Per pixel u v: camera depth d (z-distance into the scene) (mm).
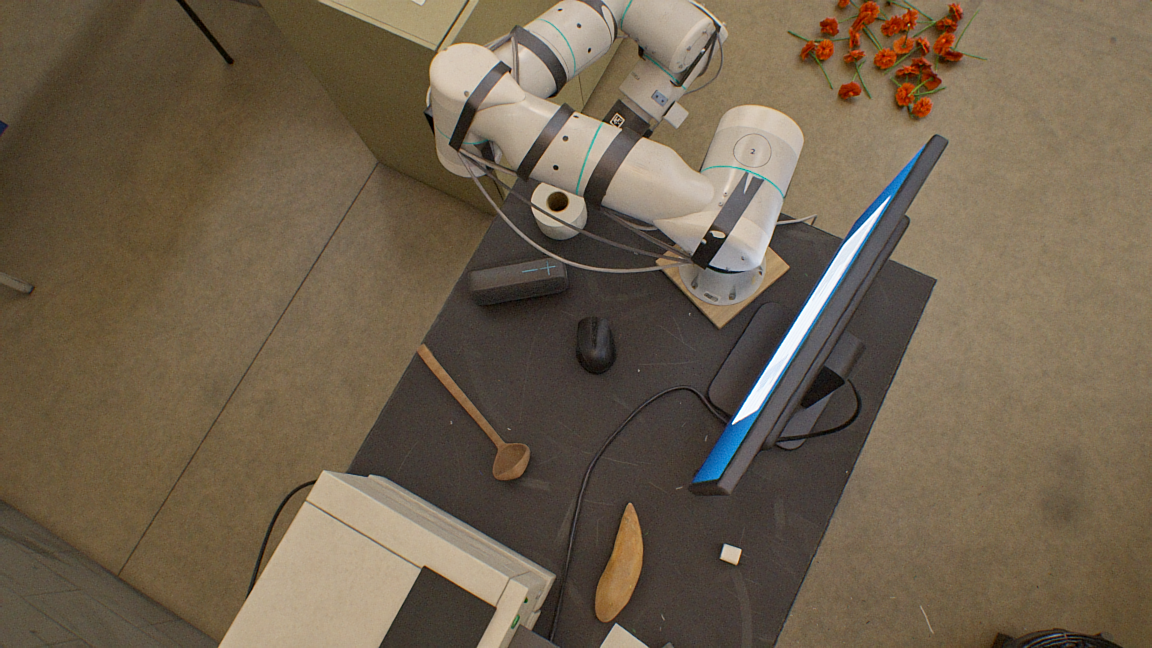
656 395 1312
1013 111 2301
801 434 1267
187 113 2578
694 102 2410
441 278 2332
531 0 1725
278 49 2612
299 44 1828
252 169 2496
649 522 1264
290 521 2178
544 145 951
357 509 1054
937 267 2197
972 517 2011
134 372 2345
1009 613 1943
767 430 868
